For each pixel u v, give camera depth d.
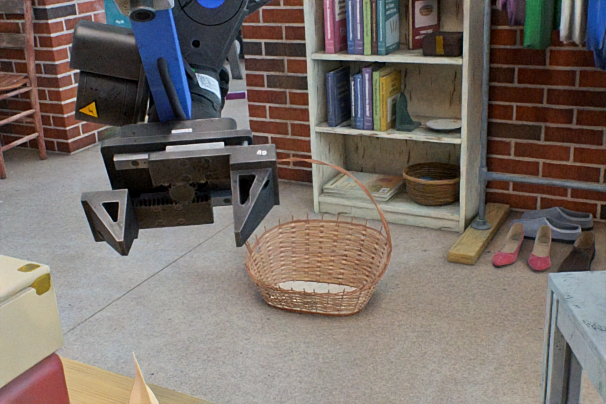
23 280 0.493
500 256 2.502
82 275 2.613
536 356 1.982
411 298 2.320
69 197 3.392
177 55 0.519
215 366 2.027
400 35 2.905
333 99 2.842
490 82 2.817
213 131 0.523
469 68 2.557
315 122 2.913
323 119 2.971
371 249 2.372
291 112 3.280
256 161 0.502
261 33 3.224
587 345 0.841
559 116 2.734
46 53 3.880
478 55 2.637
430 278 2.438
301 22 3.114
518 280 2.390
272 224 2.950
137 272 2.610
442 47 2.579
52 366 0.526
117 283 2.538
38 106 3.900
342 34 2.817
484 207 2.683
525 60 2.727
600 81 2.626
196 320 2.269
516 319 2.165
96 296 2.457
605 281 0.939
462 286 2.374
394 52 2.737
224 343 2.135
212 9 0.540
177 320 2.276
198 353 2.094
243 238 0.505
